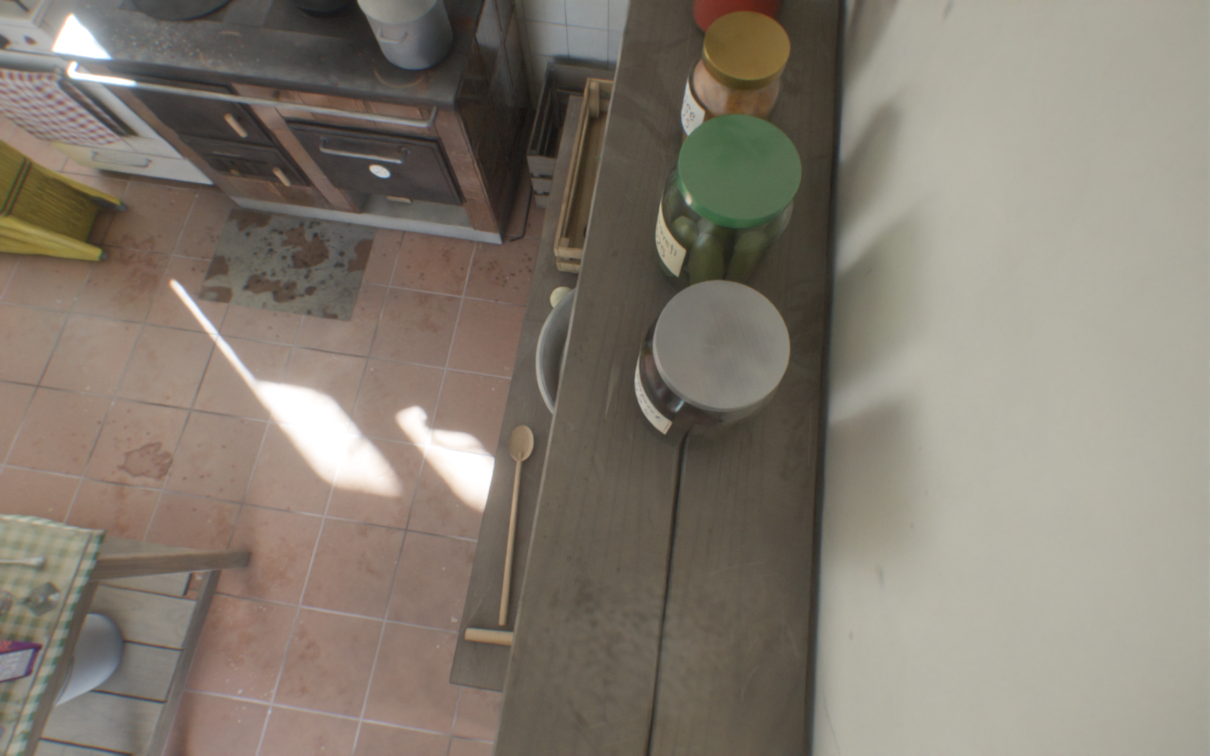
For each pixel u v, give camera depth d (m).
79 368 2.163
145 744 1.643
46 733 1.649
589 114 1.421
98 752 1.637
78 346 2.187
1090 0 0.237
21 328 2.206
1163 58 0.198
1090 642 0.193
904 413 0.342
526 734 0.401
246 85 1.609
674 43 0.572
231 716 1.840
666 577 0.433
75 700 1.673
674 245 0.421
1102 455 0.199
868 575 0.357
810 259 0.506
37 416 2.110
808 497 0.448
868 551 0.362
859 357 0.421
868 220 0.443
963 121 0.324
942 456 0.296
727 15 0.440
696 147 0.379
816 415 0.466
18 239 2.177
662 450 0.458
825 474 0.454
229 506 2.024
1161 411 0.180
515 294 2.258
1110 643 0.185
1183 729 0.159
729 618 0.423
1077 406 0.213
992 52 0.305
